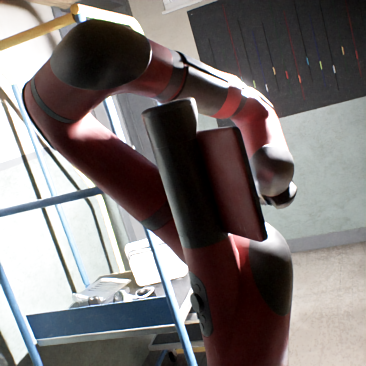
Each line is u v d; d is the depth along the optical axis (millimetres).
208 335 675
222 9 2903
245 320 652
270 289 652
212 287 649
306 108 2941
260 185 882
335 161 2993
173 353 2288
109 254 2123
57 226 1784
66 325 1322
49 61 653
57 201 1174
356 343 2064
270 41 2881
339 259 2941
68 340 1341
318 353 2072
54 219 1775
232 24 2914
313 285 2704
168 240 834
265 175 851
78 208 1954
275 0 2805
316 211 3124
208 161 616
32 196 1677
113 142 769
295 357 2091
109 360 1933
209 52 3004
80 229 1935
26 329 1348
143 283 1521
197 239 639
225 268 649
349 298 2451
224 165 582
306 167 3055
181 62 705
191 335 2038
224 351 666
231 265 655
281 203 951
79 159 740
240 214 591
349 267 2795
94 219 2061
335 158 2987
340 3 2713
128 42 618
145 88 677
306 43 2828
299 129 2995
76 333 1321
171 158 614
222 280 648
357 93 2832
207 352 691
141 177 776
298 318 2402
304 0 2761
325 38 2791
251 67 2959
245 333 651
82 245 1923
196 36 2996
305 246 3213
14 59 1749
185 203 628
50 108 673
